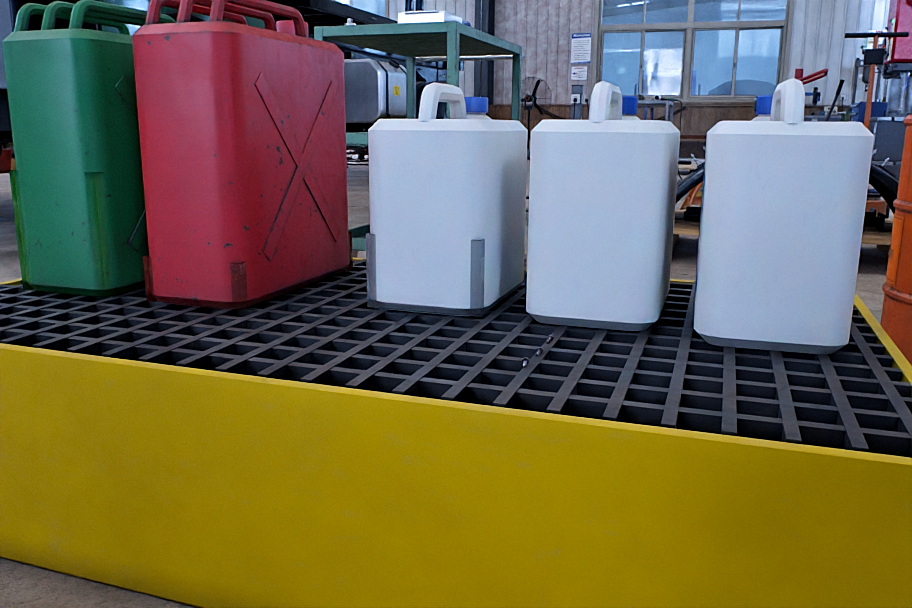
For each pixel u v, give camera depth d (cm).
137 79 101.4
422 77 951.9
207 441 81.2
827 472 60.9
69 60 104.1
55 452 89.4
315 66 116.1
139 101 102.0
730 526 64.8
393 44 256.2
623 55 1563.5
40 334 92.8
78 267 111.1
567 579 71.5
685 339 92.3
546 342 90.1
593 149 91.3
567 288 95.9
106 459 87.0
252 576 84.6
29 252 113.7
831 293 83.6
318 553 80.5
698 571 67.0
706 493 64.7
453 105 109.0
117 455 86.2
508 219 108.8
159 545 88.1
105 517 89.7
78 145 106.7
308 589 82.4
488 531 72.9
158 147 102.2
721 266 86.5
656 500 66.4
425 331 95.1
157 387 81.4
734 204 84.5
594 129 91.0
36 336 92.7
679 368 81.2
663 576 68.2
